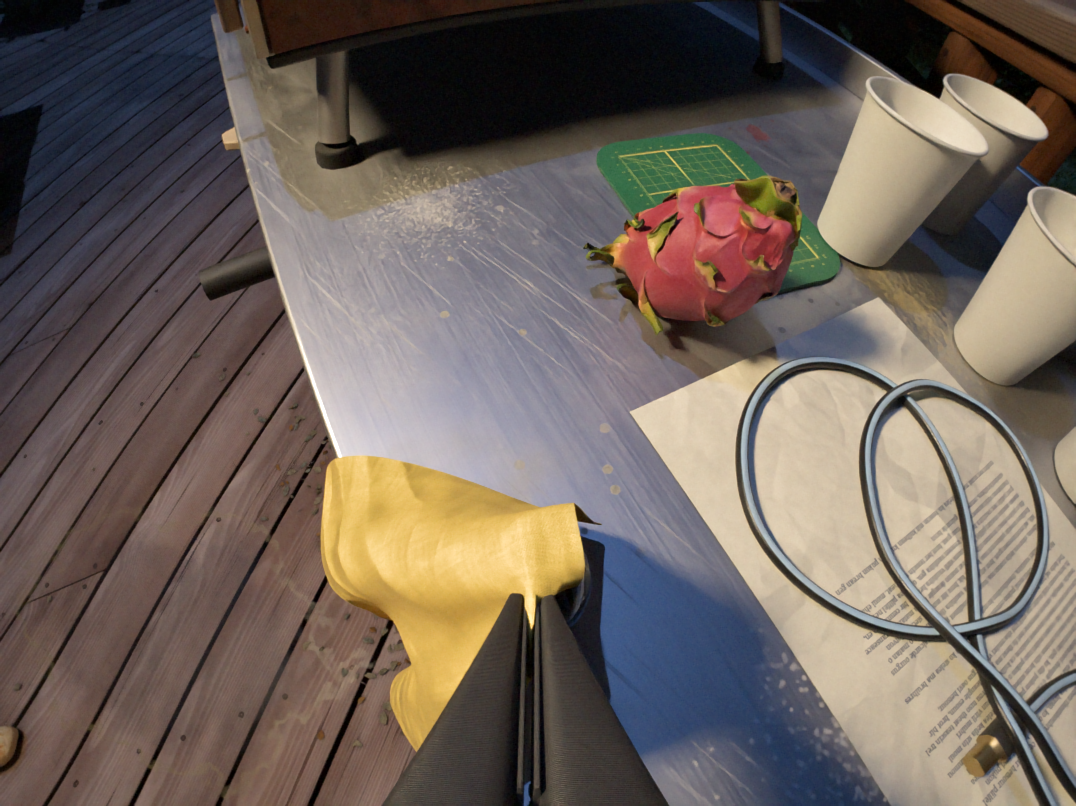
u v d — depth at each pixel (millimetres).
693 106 481
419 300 330
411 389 296
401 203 378
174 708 918
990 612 243
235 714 929
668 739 212
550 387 302
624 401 300
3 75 2312
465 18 349
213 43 2438
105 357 1342
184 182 1761
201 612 1025
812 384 313
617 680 225
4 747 800
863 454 283
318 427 1273
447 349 312
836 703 220
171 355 1358
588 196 393
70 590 1010
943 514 272
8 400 1247
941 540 264
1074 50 486
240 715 928
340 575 228
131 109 2066
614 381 307
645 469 279
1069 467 280
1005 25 535
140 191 1734
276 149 412
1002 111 361
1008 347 300
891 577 249
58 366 1316
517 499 256
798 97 517
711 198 261
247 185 1755
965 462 291
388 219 369
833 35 530
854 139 327
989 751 195
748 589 249
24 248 1569
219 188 1741
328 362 302
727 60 550
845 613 236
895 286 369
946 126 323
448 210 376
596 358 315
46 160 1861
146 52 2411
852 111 516
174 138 1922
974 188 364
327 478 277
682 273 275
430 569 171
